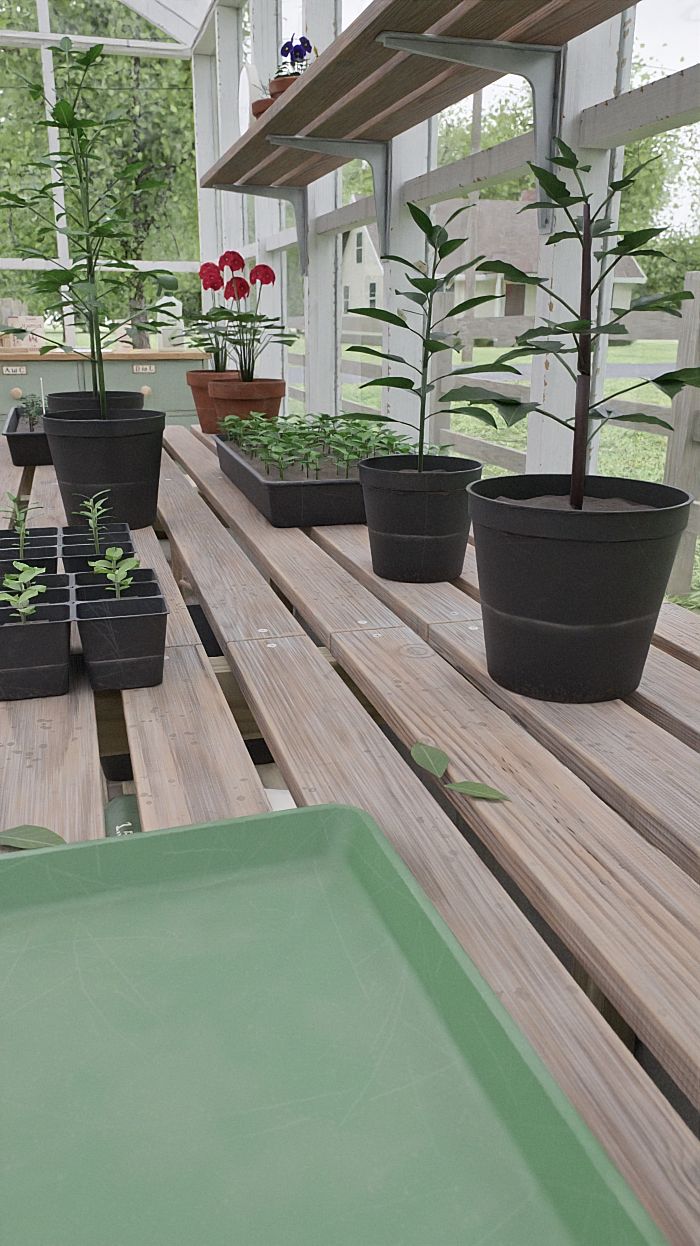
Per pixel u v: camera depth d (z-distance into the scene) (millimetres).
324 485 1188
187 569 1023
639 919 418
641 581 619
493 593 657
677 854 491
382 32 972
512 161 1209
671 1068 353
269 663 727
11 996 367
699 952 396
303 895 432
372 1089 323
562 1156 279
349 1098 319
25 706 645
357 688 803
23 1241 269
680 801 520
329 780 543
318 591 921
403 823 497
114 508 1161
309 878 445
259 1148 300
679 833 489
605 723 621
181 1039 345
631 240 565
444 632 801
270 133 1510
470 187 1376
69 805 514
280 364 2797
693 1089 340
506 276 608
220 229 3653
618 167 1076
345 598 898
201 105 3594
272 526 1211
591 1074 332
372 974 380
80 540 895
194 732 605
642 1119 313
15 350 3352
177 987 372
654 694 670
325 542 1148
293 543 1119
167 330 3484
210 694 667
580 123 1049
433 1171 292
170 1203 281
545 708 645
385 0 903
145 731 606
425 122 1570
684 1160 298
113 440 1125
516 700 663
